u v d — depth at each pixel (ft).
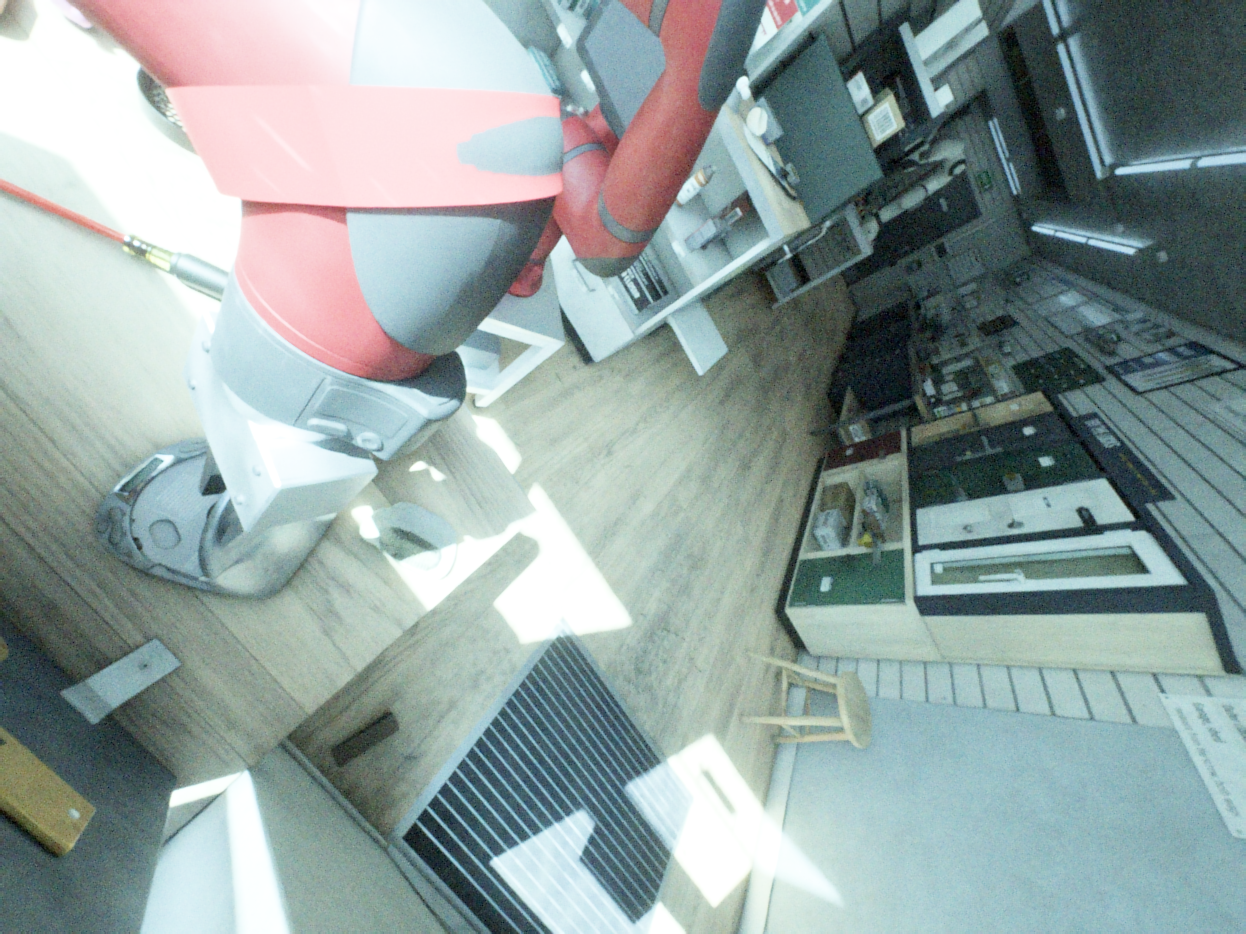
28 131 1.205
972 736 5.347
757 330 11.715
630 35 2.073
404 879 2.325
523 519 2.006
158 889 0.838
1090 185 12.346
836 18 4.562
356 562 1.469
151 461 1.153
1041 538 5.872
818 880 4.952
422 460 1.741
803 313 16.142
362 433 0.679
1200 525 6.038
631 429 6.290
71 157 1.253
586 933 3.683
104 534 1.050
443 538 1.669
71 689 0.889
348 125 0.353
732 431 8.716
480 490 1.890
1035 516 6.230
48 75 1.270
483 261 0.471
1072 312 13.733
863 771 5.671
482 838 3.330
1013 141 18.311
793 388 12.503
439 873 3.070
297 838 0.958
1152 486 5.617
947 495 7.659
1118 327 11.565
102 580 1.065
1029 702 5.330
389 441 0.693
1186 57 7.074
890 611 6.378
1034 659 5.627
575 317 5.476
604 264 2.306
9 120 1.185
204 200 1.462
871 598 6.591
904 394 13.687
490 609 3.938
